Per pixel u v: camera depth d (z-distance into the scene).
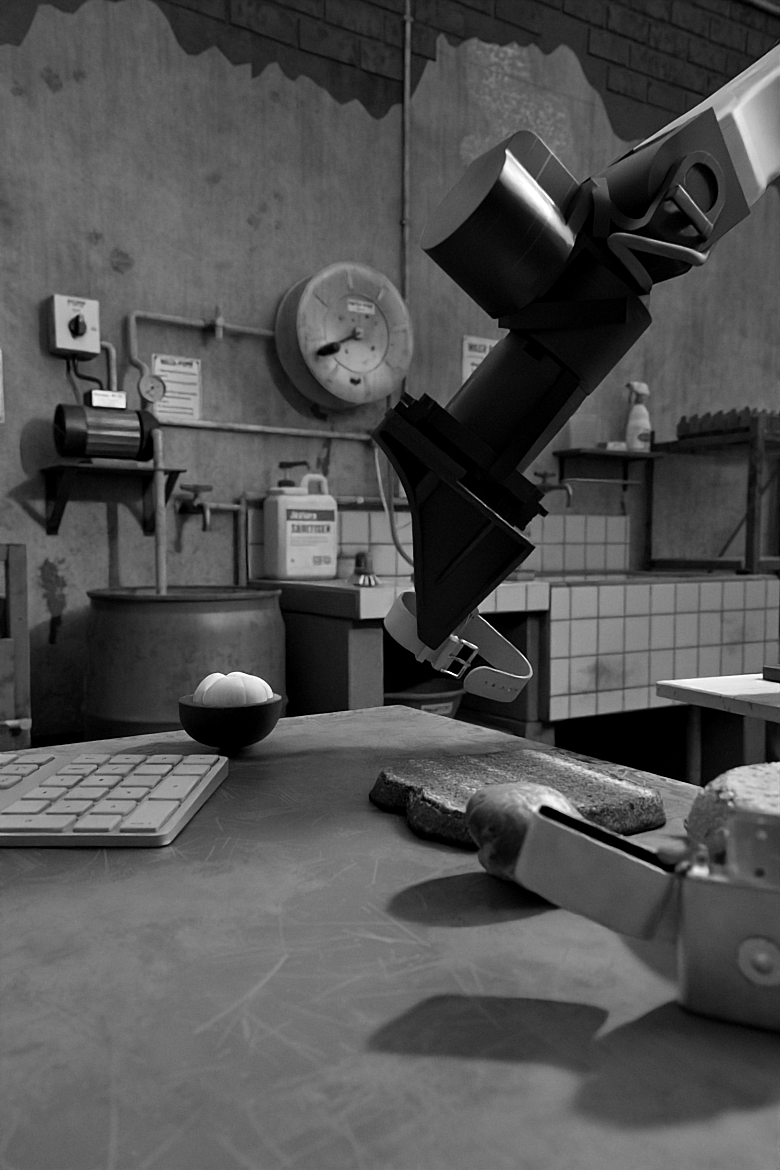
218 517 2.532
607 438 3.307
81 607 2.351
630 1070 0.221
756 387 3.720
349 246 2.706
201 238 2.469
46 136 2.257
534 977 0.265
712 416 3.327
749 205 0.513
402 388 2.831
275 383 2.603
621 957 0.279
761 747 2.940
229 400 2.532
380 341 2.575
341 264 2.493
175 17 2.407
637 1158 0.192
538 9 3.018
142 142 2.376
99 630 2.029
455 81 2.872
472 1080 0.216
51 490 2.293
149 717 1.976
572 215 0.461
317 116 2.631
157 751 0.545
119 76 2.341
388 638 2.854
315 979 0.264
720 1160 0.193
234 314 2.528
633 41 3.249
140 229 2.383
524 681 0.518
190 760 0.477
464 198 0.456
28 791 0.435
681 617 2.656
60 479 2.308
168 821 0.390
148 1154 0.193
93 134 2.313
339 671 2.170
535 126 3.047
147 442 2.240
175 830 0.386
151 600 1.974
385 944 0.286
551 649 2.398
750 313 3.672
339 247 2.689
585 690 2.471
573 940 0.290
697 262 0.479
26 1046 0.233
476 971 0.269
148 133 2.383
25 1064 0.225
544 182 0.461
